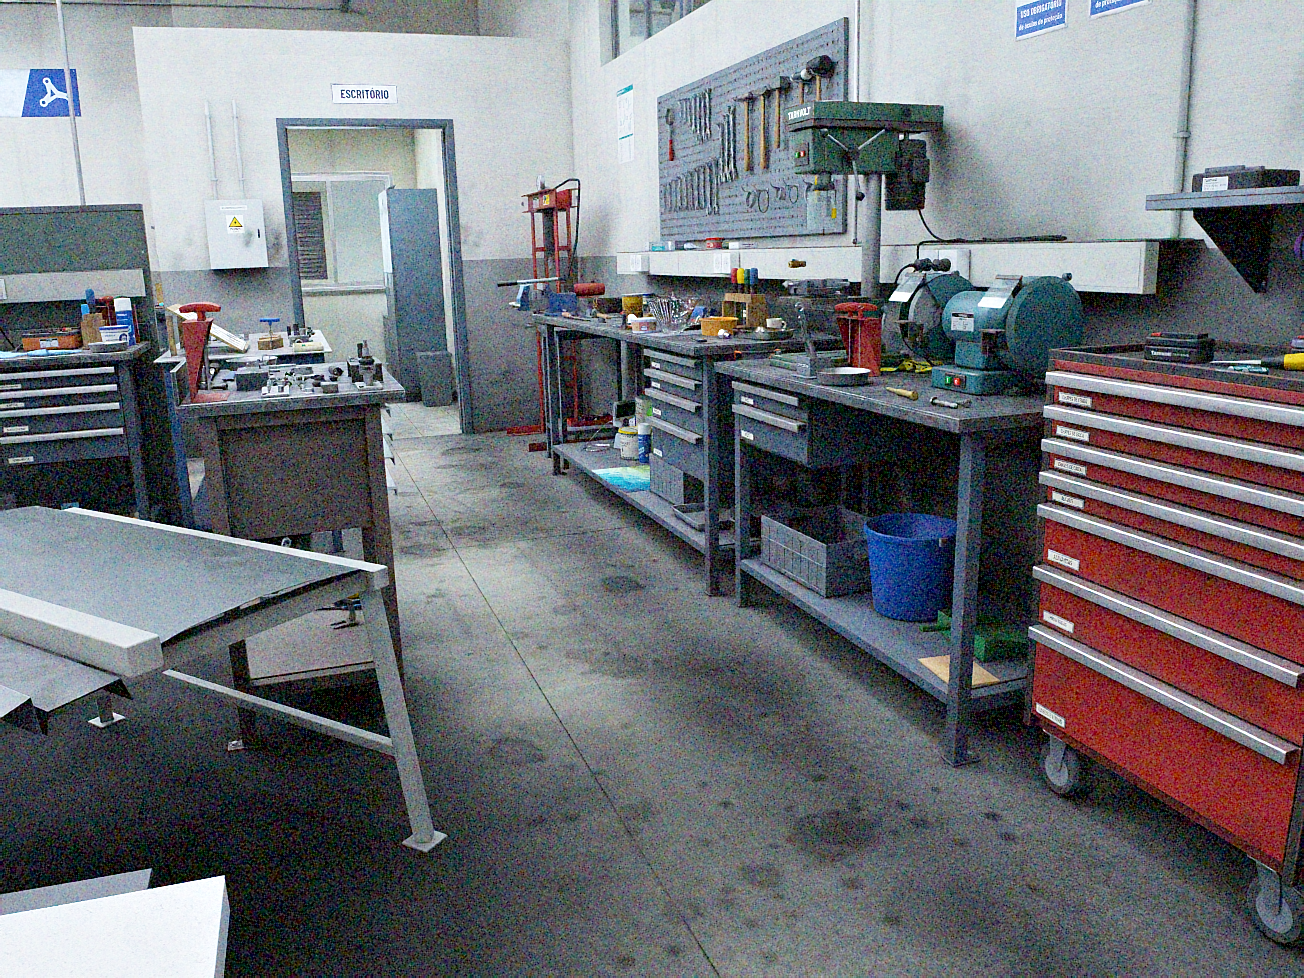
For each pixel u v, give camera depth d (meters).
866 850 2.022
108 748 2.521
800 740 2.493
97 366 3.841
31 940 0.587
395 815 2.196
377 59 6.242
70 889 0.643
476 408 6.939
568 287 6.019
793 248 3.661
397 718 2.013
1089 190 2.514
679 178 4.987
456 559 4.071
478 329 6.828
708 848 2.047
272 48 6.021
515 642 3.180
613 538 4.314
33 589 1.767
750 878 1.943
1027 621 2.767
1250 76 2.047
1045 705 2.145
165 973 0.560
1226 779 1.710
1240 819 1.689
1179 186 2.234
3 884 1.950
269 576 1.795
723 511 4.027
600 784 2.311
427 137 8.524
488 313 6.829
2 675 1.372
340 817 2.191
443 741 2.534
